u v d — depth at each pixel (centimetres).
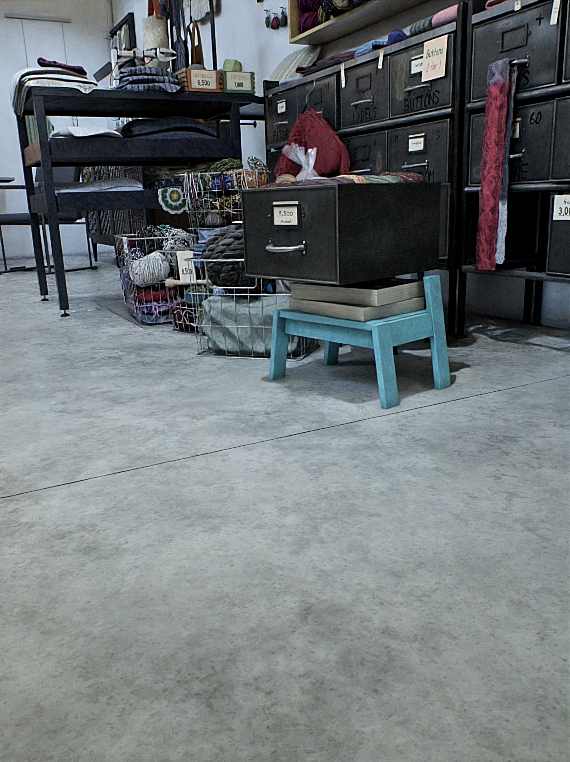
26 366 213.3
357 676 69.5
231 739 62.0
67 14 658.5
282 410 158.7
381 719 63.7
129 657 73.8
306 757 59.7
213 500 112.0
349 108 268.3
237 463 127.5
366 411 155.6
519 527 99.1
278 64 392.8
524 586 84.3
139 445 139.1
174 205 320.7
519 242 244.7
